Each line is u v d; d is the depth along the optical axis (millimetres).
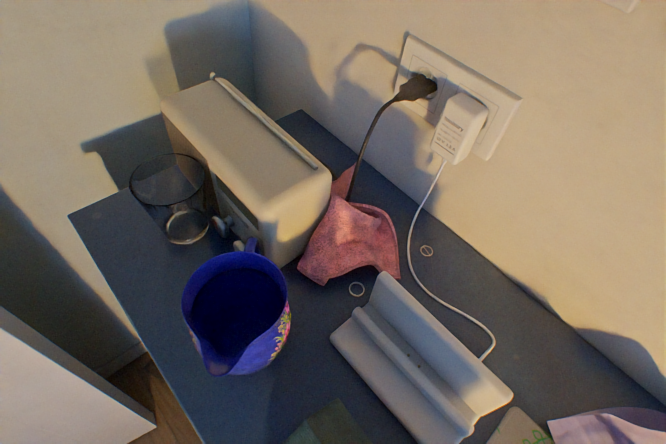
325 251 469
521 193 448
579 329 482
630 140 337
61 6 504
